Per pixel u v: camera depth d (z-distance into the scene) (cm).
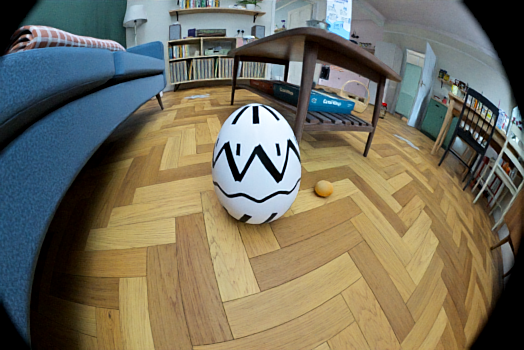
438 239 24.9
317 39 24.6
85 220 28.2
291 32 25.8
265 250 29.3
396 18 122.0
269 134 21.1
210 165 50.5
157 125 81.2
